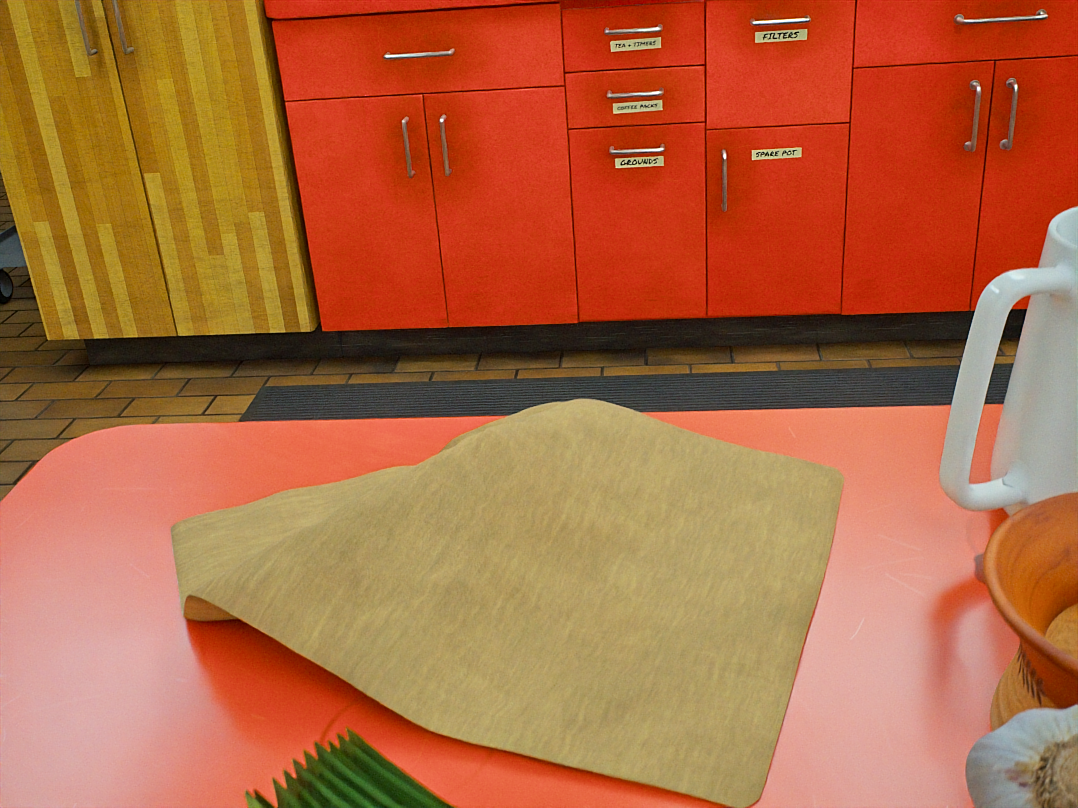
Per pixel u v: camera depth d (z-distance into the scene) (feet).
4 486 8.000
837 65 7.939
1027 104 7.939
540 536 1.531
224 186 8.733
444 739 1.335
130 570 1.701
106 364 9.810
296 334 9.521
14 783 1.322
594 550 1.576
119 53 8.356
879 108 8.041
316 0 7.996
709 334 9.187
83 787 1.309
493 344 9.398
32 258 9.146
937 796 1.206
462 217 8.671
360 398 8.811
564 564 1.536
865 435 1.902
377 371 9.272
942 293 8.593
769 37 7.897
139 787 1.302
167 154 8.662
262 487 1.894
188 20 8.206
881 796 1.211
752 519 1.656
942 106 7.997
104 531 1.806
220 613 1.521
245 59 8.292
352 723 1.371
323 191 8.679
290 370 9.416
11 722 1.417
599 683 1.372
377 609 1.392
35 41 8.373
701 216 8.500
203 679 1.464
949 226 8.365
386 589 1.405
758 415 1.992
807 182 8.317
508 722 1.324
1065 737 0.919
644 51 8.015
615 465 1.696
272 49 8.427
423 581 1.415
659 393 8.515
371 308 9.071
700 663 1.397
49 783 1.318
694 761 1.252
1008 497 1.542
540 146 8.377
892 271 8.553
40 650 1.544
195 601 1.491
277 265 8.981
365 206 8.702
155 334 9.348
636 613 1.507
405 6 7.960
